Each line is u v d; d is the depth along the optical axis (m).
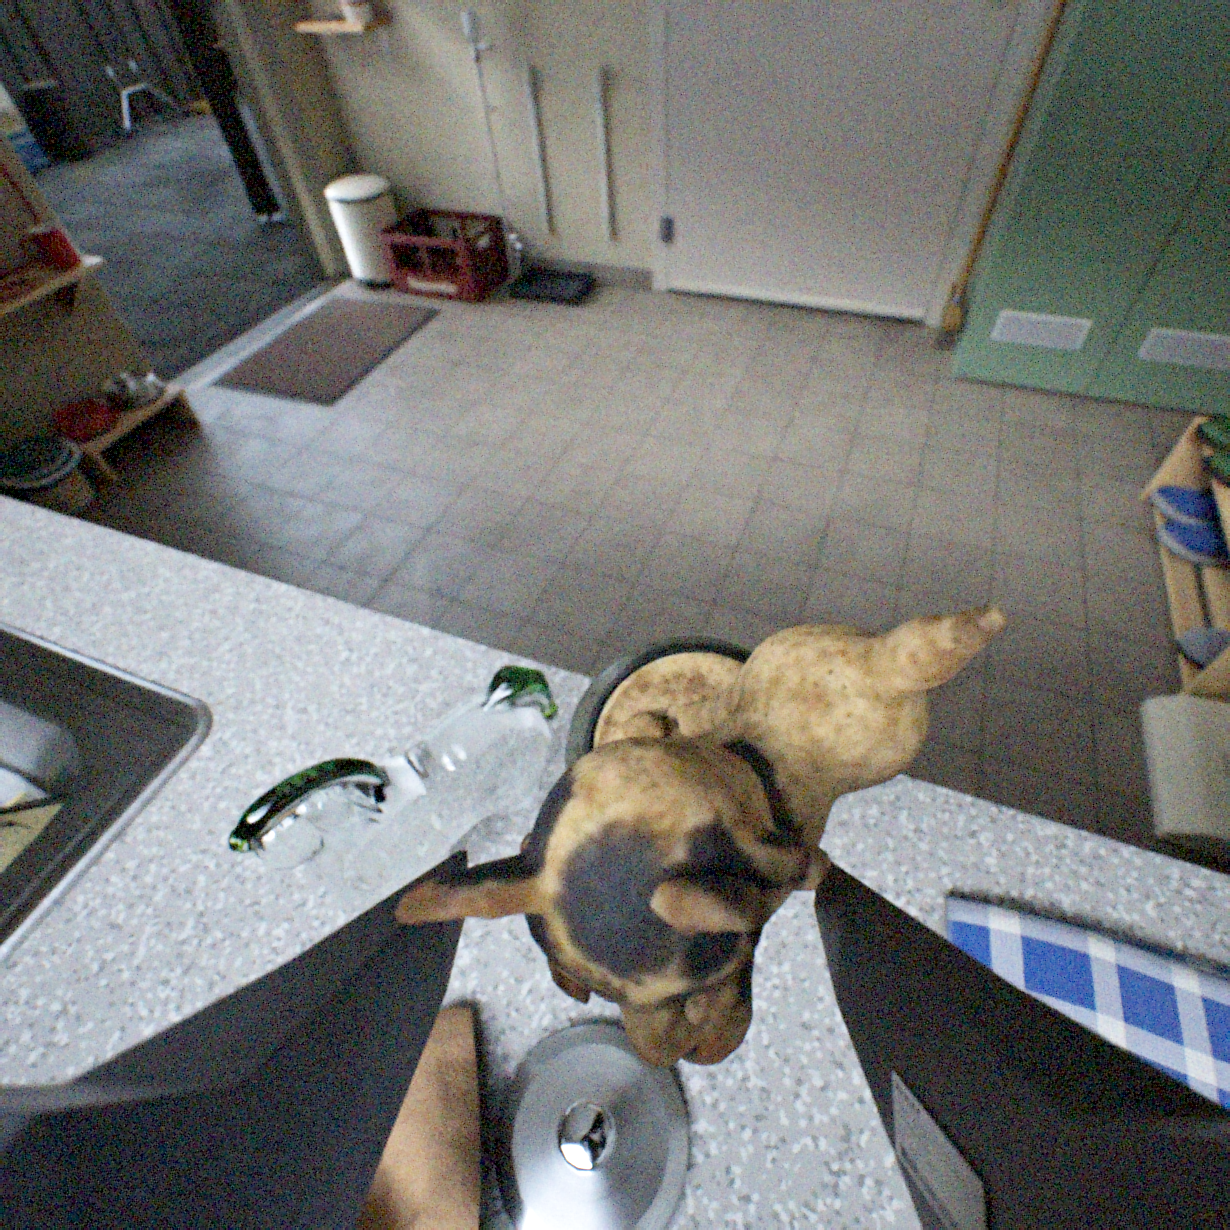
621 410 2.151
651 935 0.082
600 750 0.098
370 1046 0.083
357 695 0.367
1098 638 1.464
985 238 2.166
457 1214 0.202
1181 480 1.673
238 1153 0.061
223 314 2.772
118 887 0.303
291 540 1.810
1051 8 1.745
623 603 1.600
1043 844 0.296
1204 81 1.493
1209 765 1.182
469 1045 0.248
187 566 0.443
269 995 0.075
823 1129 0.234
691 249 2.545
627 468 1.948
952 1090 0.073
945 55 1.887
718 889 0.072
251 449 2.107
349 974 0.079
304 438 2.133
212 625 0.407
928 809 0.309
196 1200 0.056
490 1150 0.235
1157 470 1.827
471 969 0.274
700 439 2.025
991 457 1.899
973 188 2.083
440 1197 0.203
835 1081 0.243
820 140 2.142
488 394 2.255
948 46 1.871
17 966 0.283
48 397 1.995
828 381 2.205
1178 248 1.720
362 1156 0.082
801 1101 0.240
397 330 2.583
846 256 2.360
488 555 1.733
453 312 2.678
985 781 1.258
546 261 2.800
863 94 2.017
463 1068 0.240
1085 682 1.391
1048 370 2.046
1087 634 1.473
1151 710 1.300
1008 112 1.924
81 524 0.478
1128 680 1.389
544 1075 0.243
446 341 2.519
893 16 1.869
